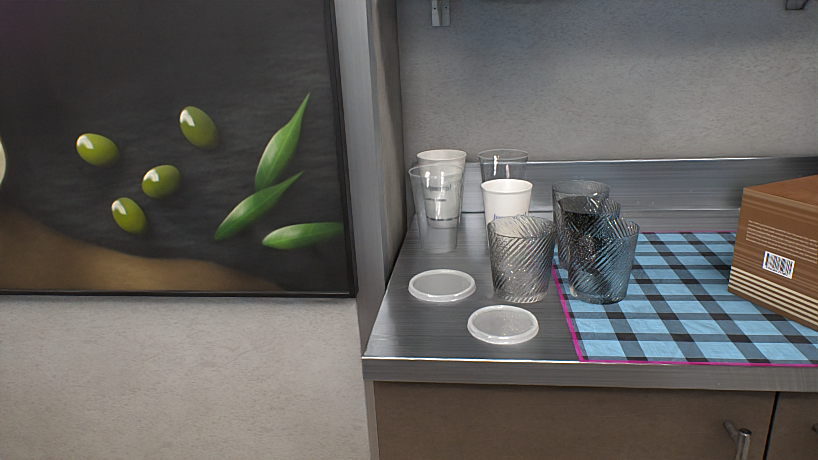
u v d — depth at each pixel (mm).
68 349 966
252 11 723
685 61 983
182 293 871
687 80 994
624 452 650
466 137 1069
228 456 1009
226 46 742
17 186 845
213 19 732
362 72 754
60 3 746
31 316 951
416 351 621
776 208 641
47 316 947
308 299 883
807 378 567
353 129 782
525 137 1057
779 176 1017
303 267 840
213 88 763
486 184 893
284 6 717
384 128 871
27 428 1038
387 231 894
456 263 857
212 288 869
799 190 653
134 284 882
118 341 949
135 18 742
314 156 780
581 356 594
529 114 1042
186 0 727
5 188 849
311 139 772
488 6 987
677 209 1057
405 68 1038
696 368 576
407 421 668
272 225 822
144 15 740
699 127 1018
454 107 1053
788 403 606
